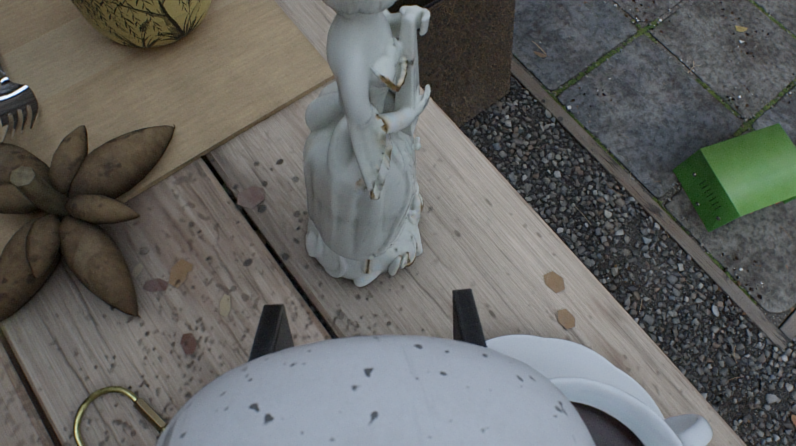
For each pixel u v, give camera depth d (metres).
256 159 0.297
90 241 0.245
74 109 0.297
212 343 0.259
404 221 0.239
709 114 1.371
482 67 1.204
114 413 0.244
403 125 0.155
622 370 0.267
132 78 0.307
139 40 0.289
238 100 0.306
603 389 0.203
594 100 1.363
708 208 1.219
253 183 0.292
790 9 1.538
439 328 0.269
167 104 0.302
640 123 1.346
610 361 0.268
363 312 0.269
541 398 0.072
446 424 0.062
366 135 0.147
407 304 0.272
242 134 0.303
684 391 0.265
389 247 0.239
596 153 1.302
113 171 0.258
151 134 0.273
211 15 0.327
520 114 1.339
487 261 0.284
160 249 0.275
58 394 0.245
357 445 0.059
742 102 1.394
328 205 0.190
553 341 0.251
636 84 1.391
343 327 0.266
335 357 0.073
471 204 0.296
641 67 1.414
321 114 0.164
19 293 0.243
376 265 0.259
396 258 0.255
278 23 0.328
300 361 0.073
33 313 0.258
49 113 0.295
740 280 1.203
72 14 0.321
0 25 0.315
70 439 0.238
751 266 1.217
